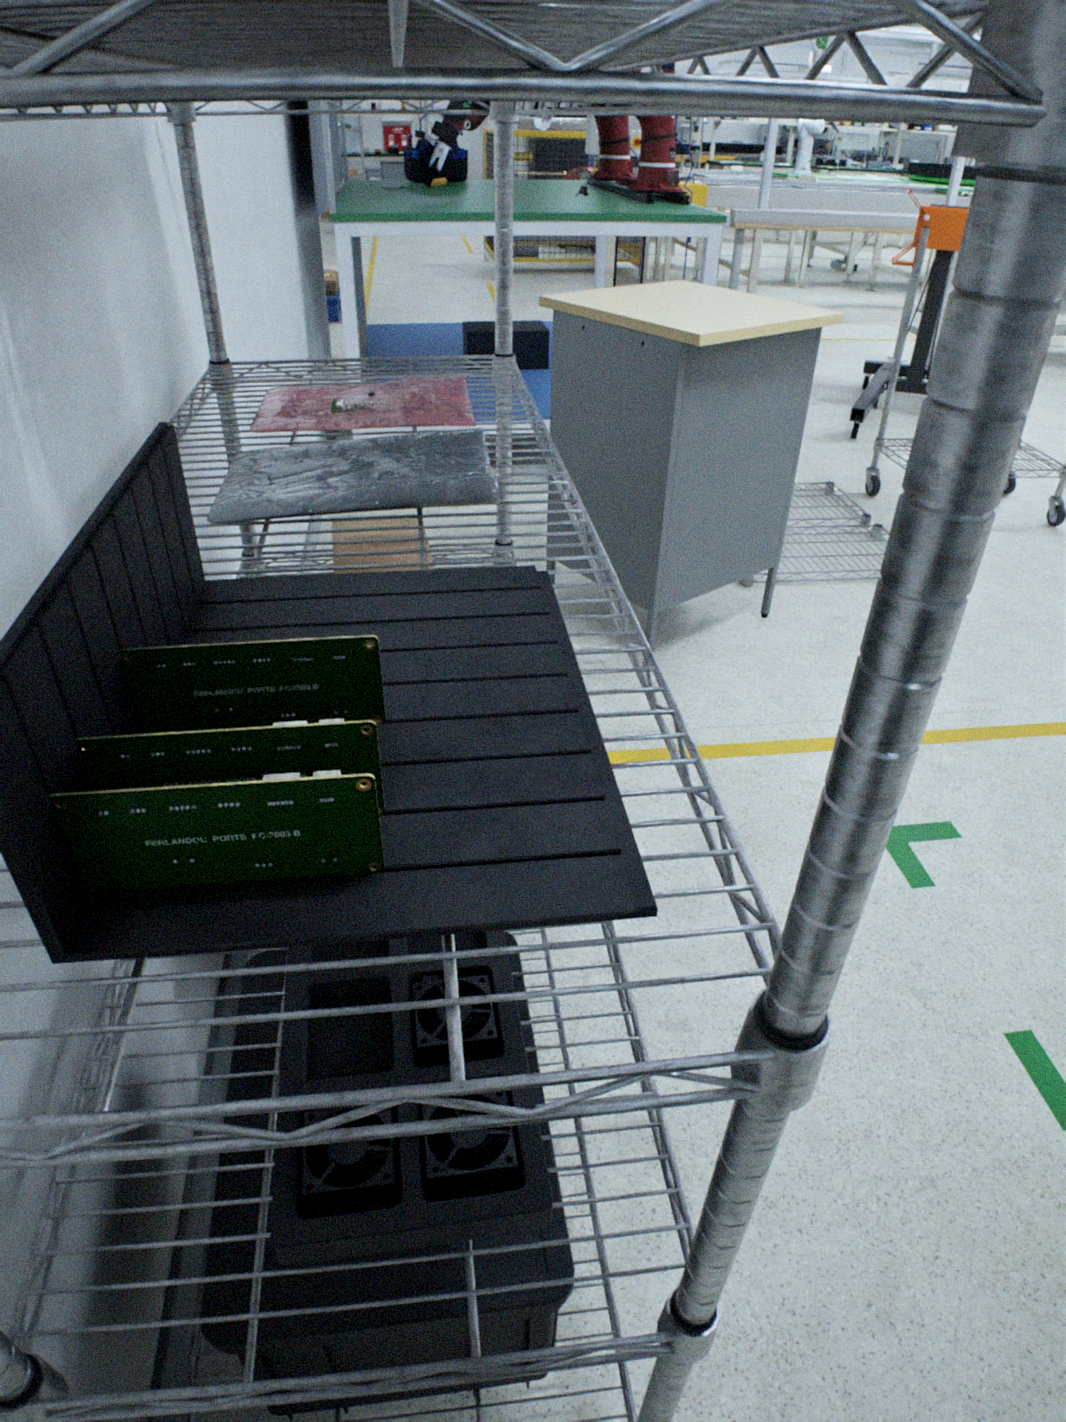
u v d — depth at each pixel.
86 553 0.423
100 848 0.387
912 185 7.119
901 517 0.230
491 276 7.304
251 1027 0.904
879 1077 1.293
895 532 0.234
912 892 1.604
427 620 0.613
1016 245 0.184
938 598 0.233
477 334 3.628
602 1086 0.349
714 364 1.845
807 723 2.039
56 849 0.369
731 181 6.635
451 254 8.412
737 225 4.200
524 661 0.570
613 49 0.152
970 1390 0.956
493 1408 0.945
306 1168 0.574
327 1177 0.573
